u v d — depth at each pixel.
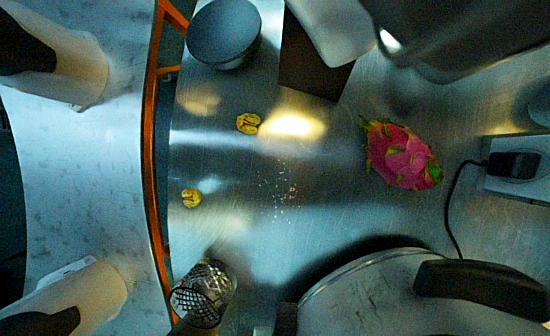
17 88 0.359
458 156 0.314
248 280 0.357
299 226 0.343
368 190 0.331
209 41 0.264
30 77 0.328
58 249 0.465
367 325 0.167
